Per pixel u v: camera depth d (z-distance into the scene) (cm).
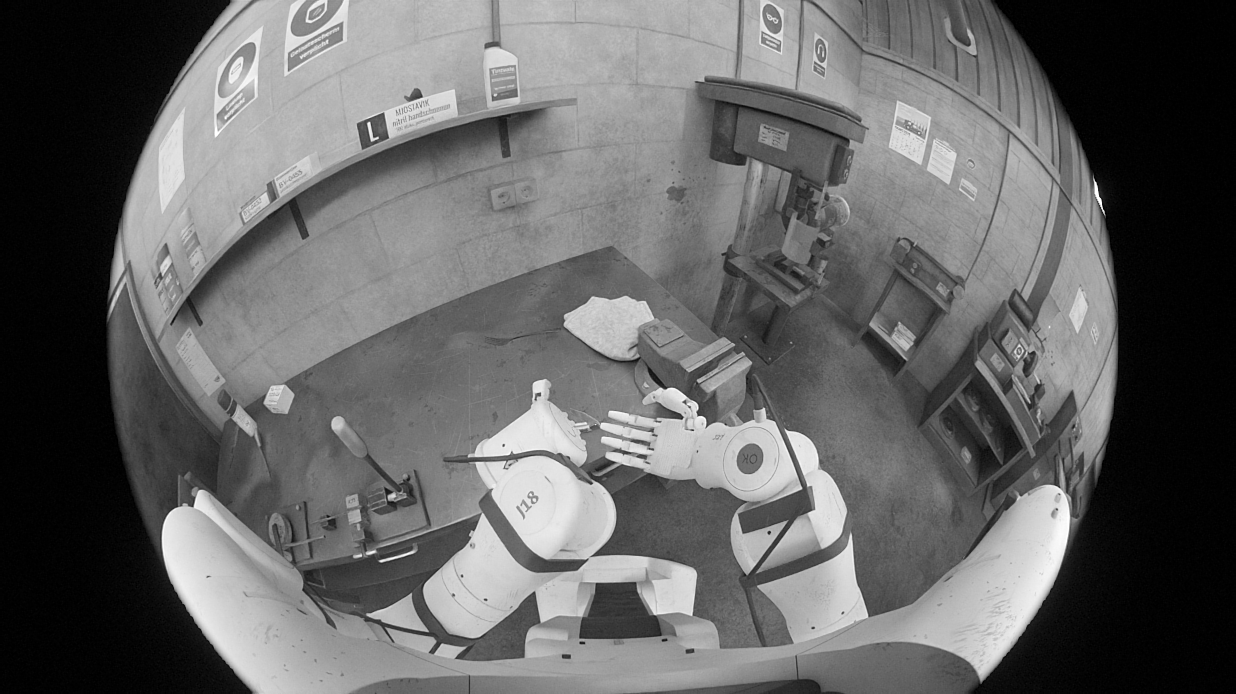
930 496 102.9
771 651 6.8
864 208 175.9
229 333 41.7
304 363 70.5
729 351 58.4
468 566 19.5
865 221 180.0
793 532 18.7
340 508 43.4
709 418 56.5
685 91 86.7
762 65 88.9
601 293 95.8
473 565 19.4
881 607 66.2
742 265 103.5
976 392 105.9
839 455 139.6
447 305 92.8
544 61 60.9
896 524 99.7
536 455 24.7
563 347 80.0
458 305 92.6
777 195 150.4
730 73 87.3
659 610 70.3
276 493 38.8
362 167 53.6
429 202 71.9
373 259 71.0
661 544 117.0
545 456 26.1
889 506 109.2
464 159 69.9
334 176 49.5
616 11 56.1
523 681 6.0
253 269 42.8
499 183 80.4
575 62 64.9
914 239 144.4
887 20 55.5
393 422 61.8
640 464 40.8
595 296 94.7
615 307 85.5
